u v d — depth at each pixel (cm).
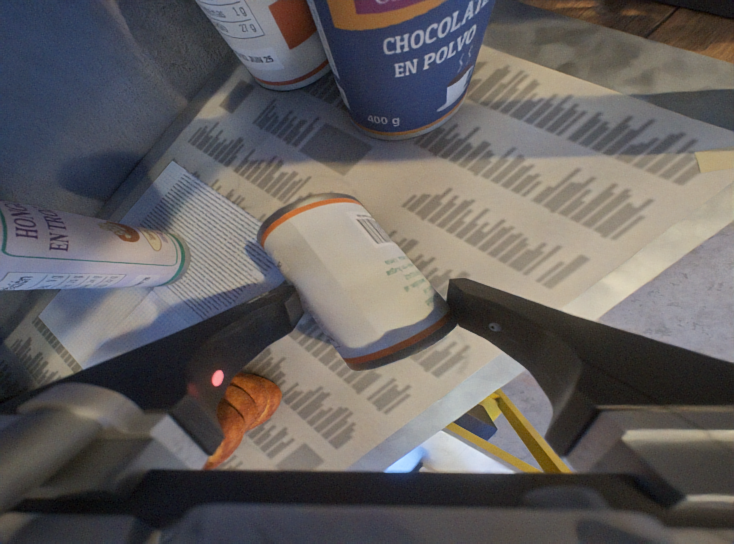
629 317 69.1
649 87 13.7
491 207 15.3
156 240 18.3
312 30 15.5
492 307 8.2
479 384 14.9
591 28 14.6
